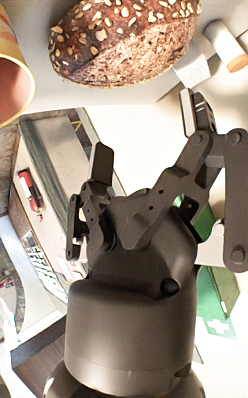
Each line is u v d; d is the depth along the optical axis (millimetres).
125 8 122
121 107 653
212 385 865
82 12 128
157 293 81
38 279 4771
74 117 1998
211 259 73
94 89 325
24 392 1985
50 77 240
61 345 1401
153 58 167
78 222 156
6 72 142
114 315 70
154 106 556
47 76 234
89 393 61
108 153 170
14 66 135
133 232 91
